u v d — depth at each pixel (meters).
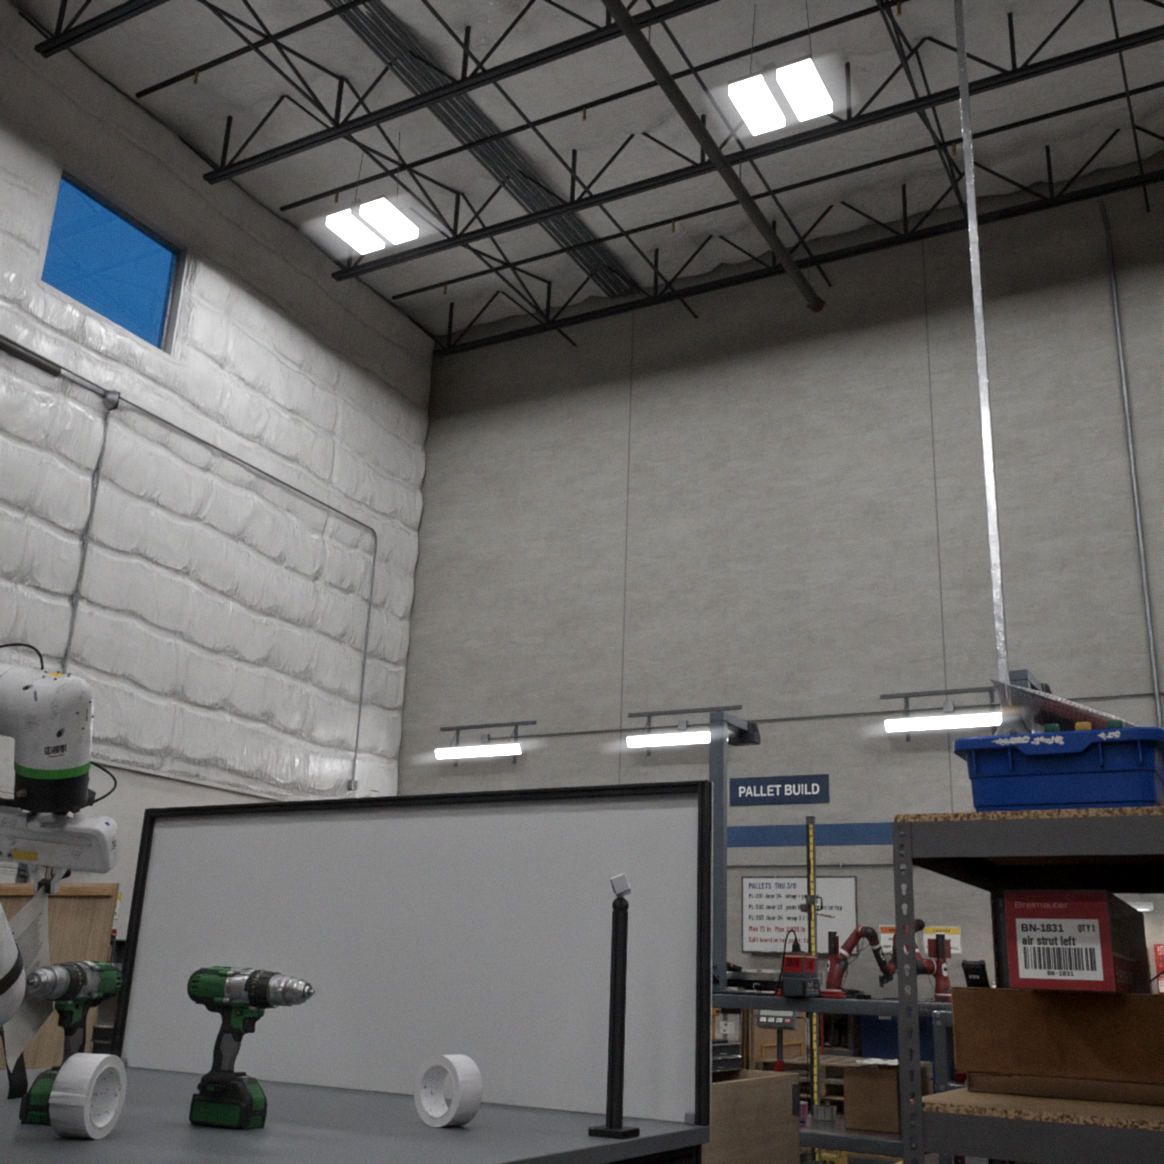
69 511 11.344
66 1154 1.519
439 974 2.482
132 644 11.815
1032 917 2.399
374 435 15.582
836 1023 11.707
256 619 13.342
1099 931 2.335
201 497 12.813
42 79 11.645
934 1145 2.263
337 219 12.468
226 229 13.608
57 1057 5.408
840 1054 11.211
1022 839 2.338
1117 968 2.360
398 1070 2.467
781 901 12.530
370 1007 2.545
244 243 13.840
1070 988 2.331
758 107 10.608
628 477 14.942
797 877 12.517
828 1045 11.427
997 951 3.148
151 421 12.316
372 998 2.548
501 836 2.499
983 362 7.326
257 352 13.820
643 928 2.283
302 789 13.730
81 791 1.803
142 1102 2.122
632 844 2.343
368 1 11.078
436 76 11.966
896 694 12.574
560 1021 2.316
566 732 14.304
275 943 2.722
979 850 2.371
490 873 2.488
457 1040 2.417
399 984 2.524
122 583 11.796
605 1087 2.233
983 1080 2.578
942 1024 4.164
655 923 2.274
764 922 12.552
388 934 2.573
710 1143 2.805
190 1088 2.397
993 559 6.958
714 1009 9.485
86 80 12.079
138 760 11.744
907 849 2.436
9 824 1.806
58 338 11.500
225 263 13.611
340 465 14.917
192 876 2.909
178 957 2.858
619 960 1.985
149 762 11.857
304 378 14.556
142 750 11.789
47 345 11.340
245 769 12.933
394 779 15.123
